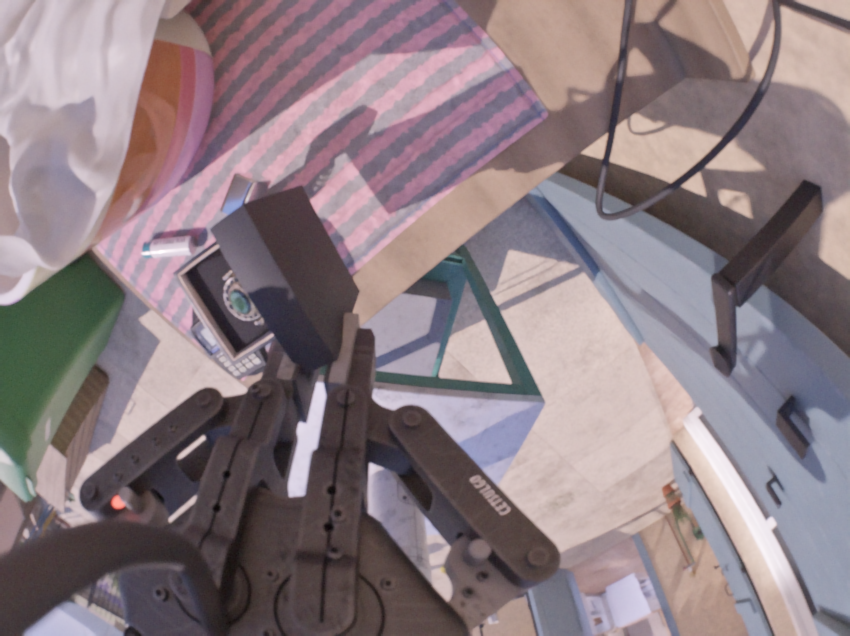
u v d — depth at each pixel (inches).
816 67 2.88
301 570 2.06
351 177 8.78
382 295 10.74
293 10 6.12
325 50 6.90
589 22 6.85
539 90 7.99
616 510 96.64
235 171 8.20
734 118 7.56
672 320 19.32
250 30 6.19
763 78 3.97
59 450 31.80
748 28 4.13
